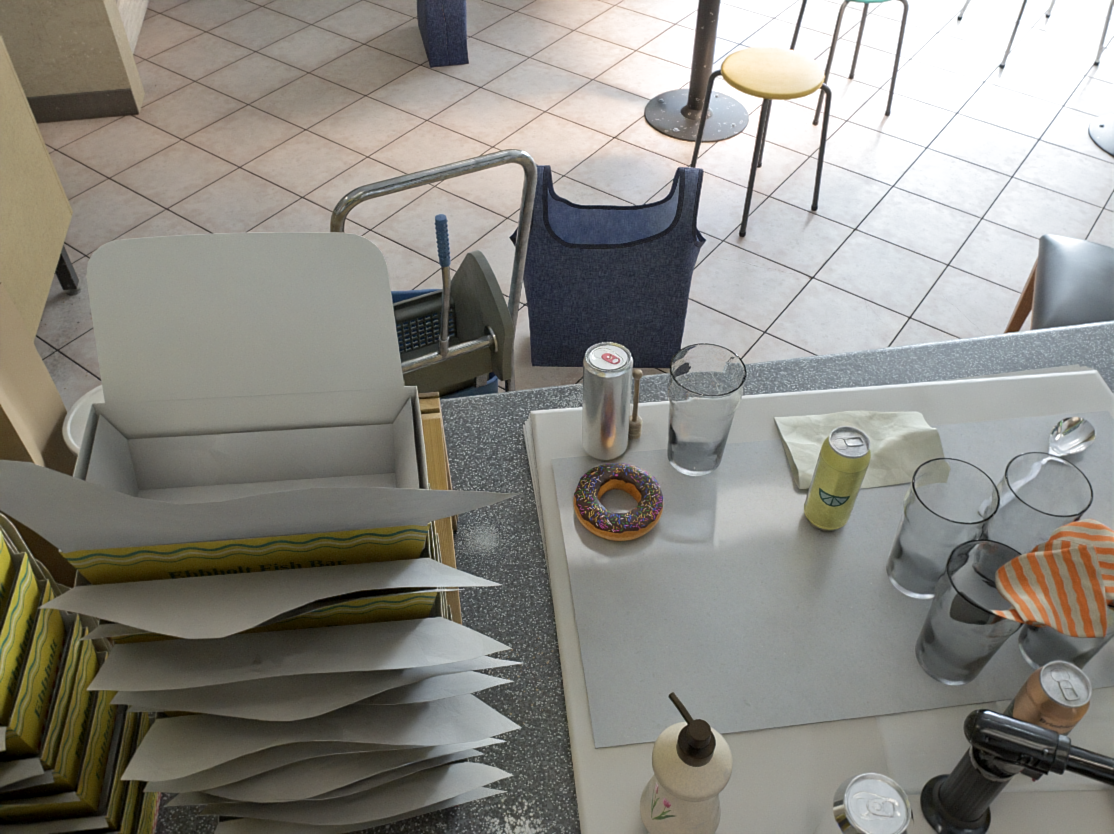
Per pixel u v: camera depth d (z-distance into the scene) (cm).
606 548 110.9
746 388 130.4
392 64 378.6
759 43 393.4
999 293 283.5
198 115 351.0
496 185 320.3
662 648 102.0
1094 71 380.6
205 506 49.0
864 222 307.5
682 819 83.8
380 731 67.9
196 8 413.7
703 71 336.7
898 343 267.9
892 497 116.3
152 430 66.3
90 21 326.0
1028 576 90.6
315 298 62.8
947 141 342.2
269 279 61.5
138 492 68.1
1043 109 358.9
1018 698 88.4
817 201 309.3
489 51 386.6
